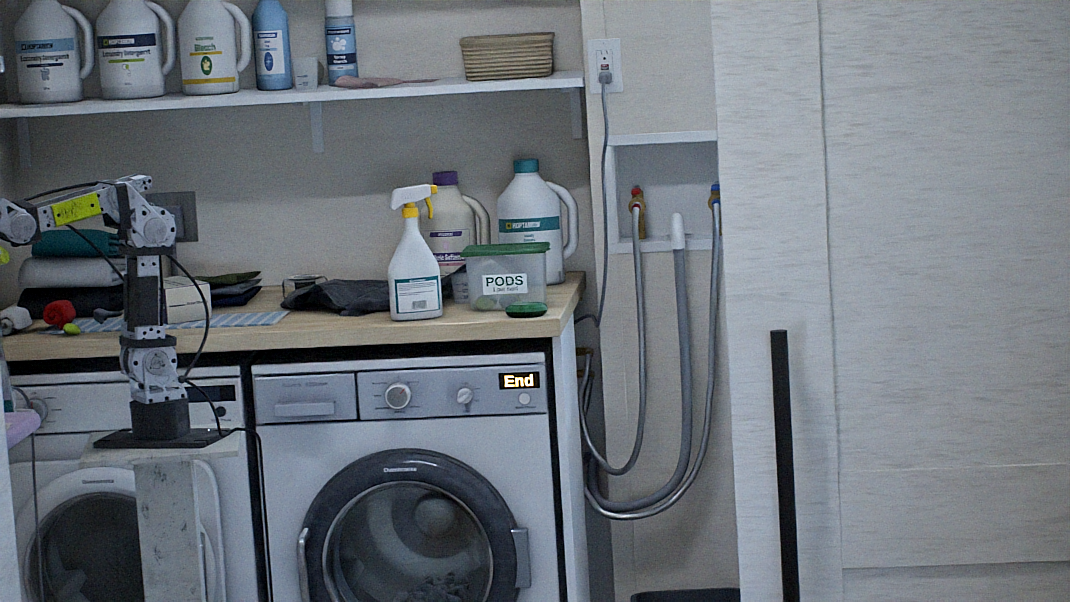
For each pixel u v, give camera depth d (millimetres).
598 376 6293
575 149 6218
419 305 5668
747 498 3418
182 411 4896
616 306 6041
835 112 3341
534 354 5621
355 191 6283
